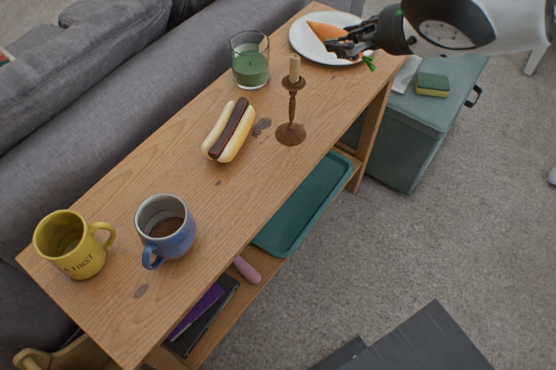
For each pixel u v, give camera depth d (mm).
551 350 1137
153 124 818
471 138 1579
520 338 1163
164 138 781
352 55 576
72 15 1370
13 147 721
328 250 1338
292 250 1102
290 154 755
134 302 611
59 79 707
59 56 703
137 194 714
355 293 1259
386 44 552
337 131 782
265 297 1258
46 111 712
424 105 1143
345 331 1197
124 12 771
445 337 543
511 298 1232
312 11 991
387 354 534
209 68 874
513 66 1810
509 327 1183
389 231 1370
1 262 717
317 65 883
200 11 911
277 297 1258
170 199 623
